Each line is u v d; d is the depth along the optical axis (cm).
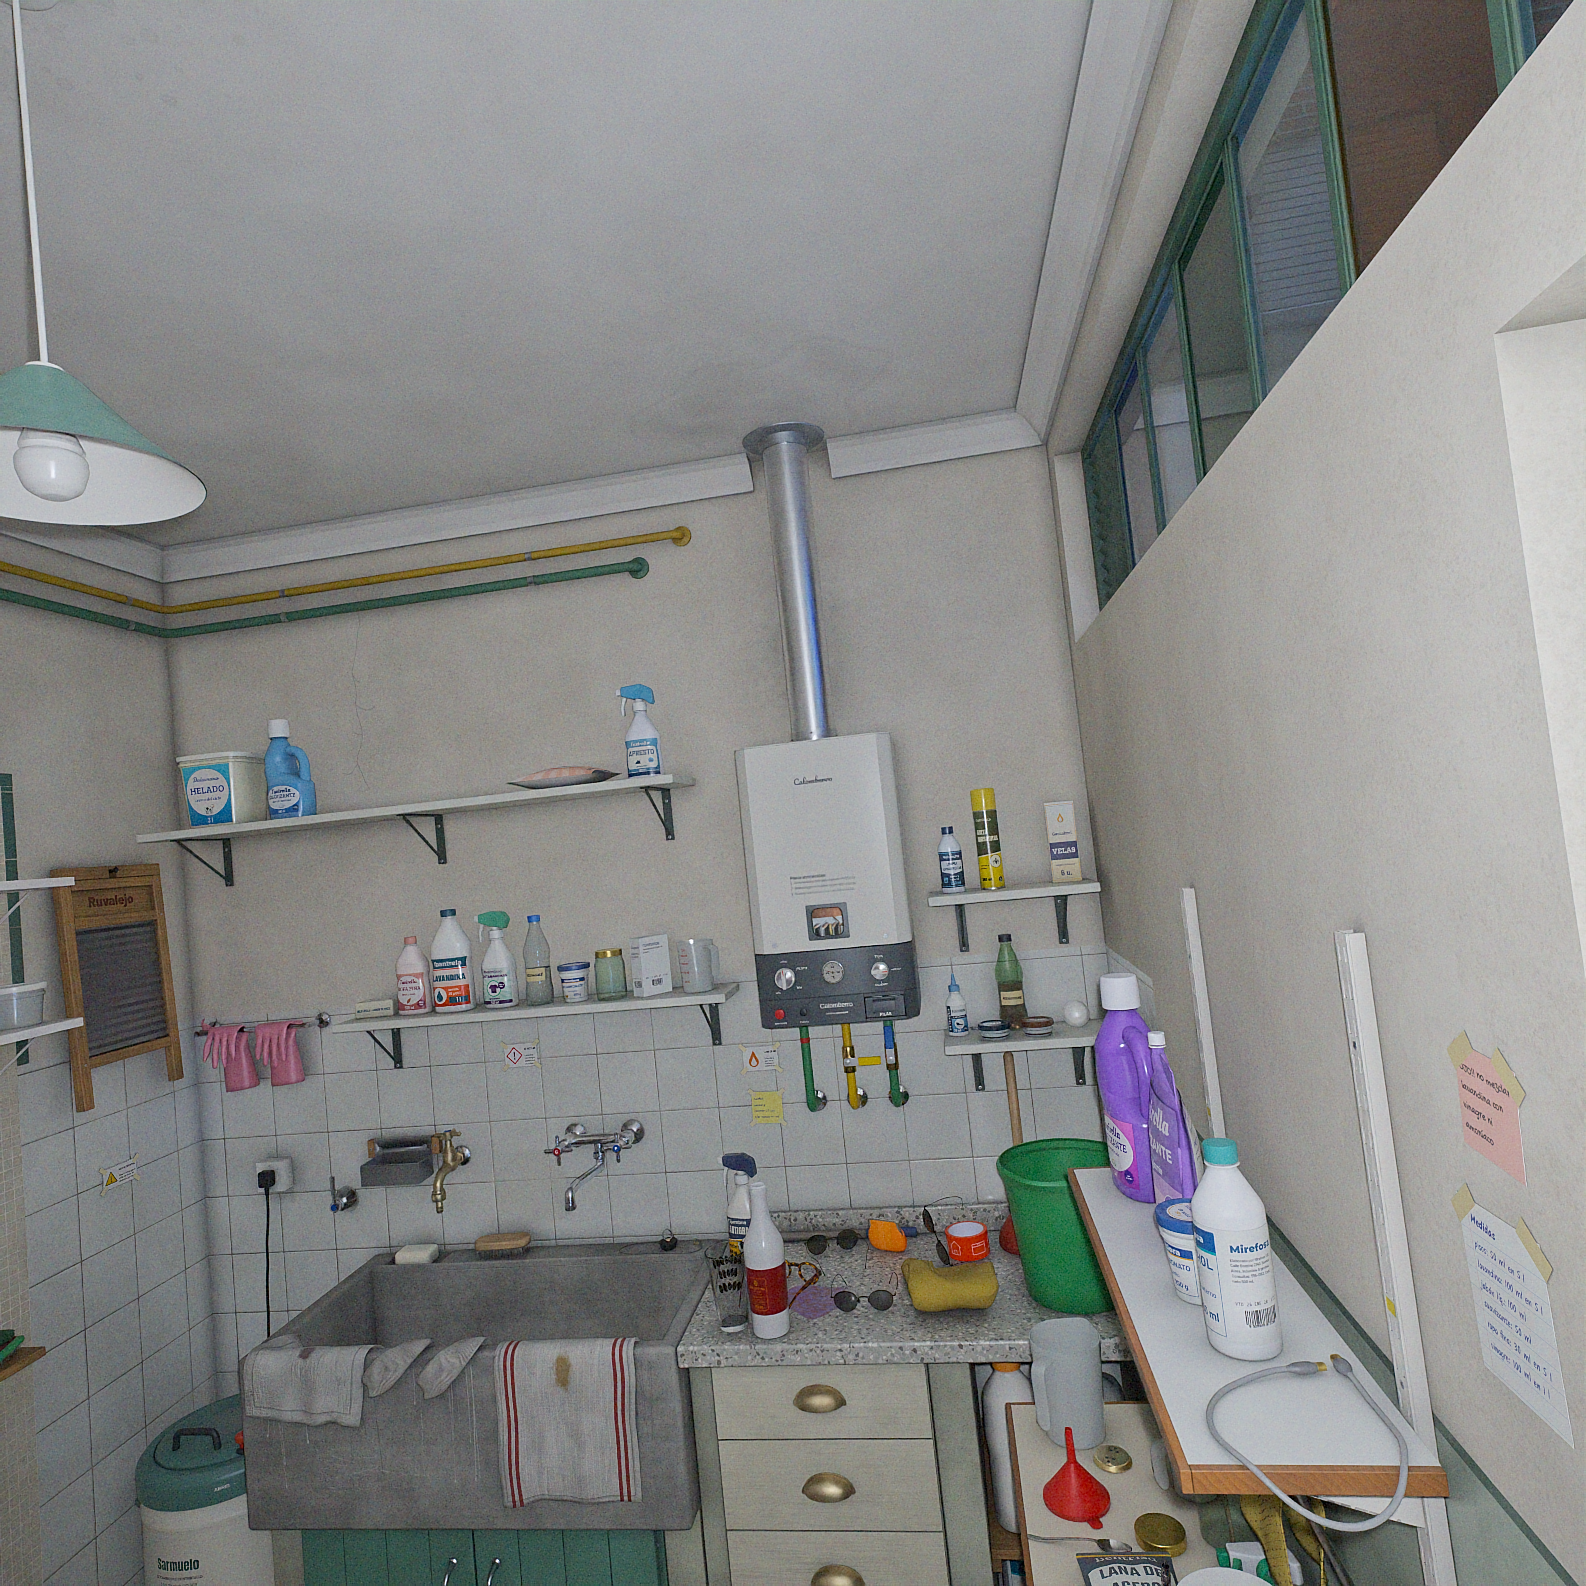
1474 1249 73.8
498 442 224.6
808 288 174.5
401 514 259.4
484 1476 199.5
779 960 222.7
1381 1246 86.9
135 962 249.8
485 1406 200.0
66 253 146.1
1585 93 49.9
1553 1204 63.1
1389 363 71.7
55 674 240.4
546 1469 196.4
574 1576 200.0
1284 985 109.3
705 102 128.8
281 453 219.2
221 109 122.3
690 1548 198.9
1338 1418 86.9
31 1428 215.0
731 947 248.1
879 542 245.7
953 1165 237.6
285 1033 257.9
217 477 228.5
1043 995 235.6
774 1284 194.2
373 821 262.0
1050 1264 192.7
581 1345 197.9
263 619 267.9
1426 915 75.2
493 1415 199.7
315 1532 209.2
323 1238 262.9
